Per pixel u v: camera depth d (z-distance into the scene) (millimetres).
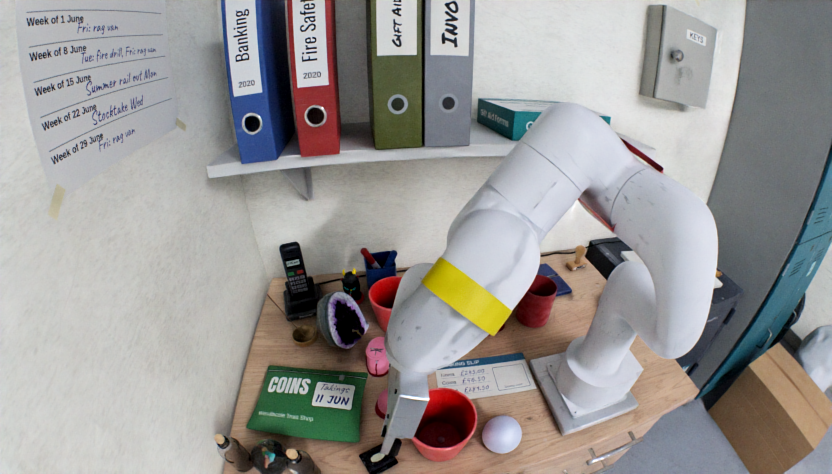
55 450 120
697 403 1110
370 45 422
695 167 946
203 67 495
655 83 706
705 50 654
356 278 764
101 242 255
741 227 877
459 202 853
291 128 596
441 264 261
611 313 434
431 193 826
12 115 117
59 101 175
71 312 195
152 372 312
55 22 139
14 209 131
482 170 819
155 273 360
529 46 675
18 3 83
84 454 154
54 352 160
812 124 525
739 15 659
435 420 506
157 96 359
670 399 501
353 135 588
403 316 275
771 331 989
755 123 755
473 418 435
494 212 270
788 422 614
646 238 242
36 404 120
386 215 835
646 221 241
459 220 293
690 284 232
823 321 1004
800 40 476
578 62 709
